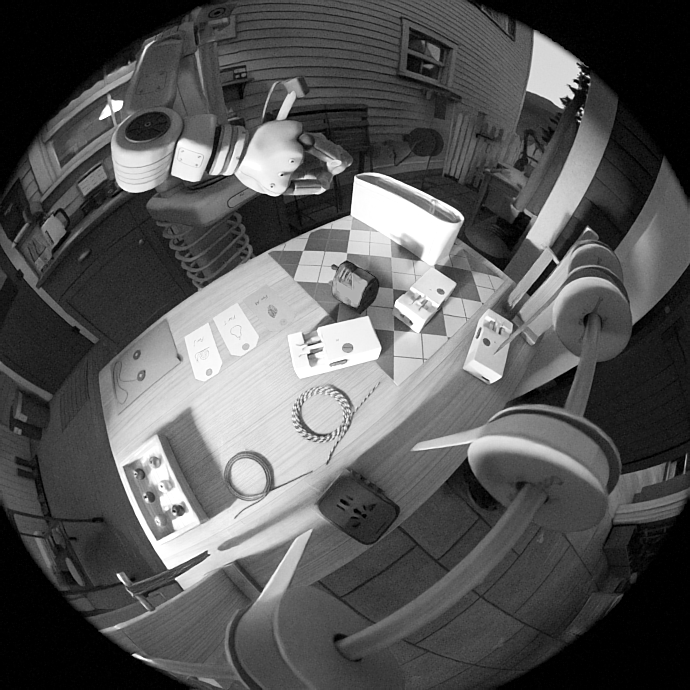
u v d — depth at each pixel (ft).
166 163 0.390
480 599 1.716
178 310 1.109
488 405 0.883
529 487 0.183
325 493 0.585
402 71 3.073
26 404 1.711
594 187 0.973
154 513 0.594
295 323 1.066
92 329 2.634
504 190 3.158
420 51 2.490
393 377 0.939
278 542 0.627
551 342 1.378
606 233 1.173
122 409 0.811
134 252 2.583
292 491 0.729
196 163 0.440
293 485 0.740
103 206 1.843
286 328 1.052
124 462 0.638
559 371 1.407
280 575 0.235
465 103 4.958
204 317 1.083
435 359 0.988
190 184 1.269
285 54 1.770
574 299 0.347
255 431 0.831
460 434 0.344
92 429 2.892
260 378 0.936
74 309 2.090
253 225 3.995
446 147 7.087
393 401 0.899
